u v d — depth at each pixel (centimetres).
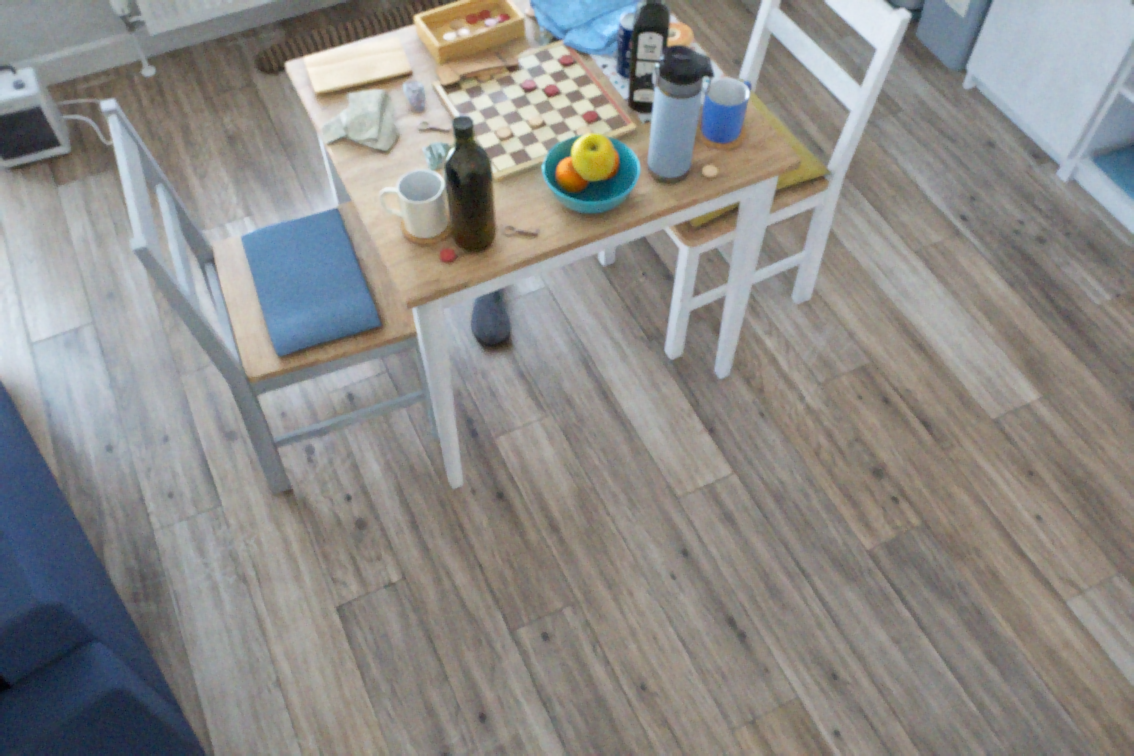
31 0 293.0
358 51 204.5
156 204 284.8
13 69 278.9
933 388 248.9
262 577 221.7
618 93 199.4
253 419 207.5
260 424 209.8
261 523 229.0
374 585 220.5
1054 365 252.7
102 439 241.6
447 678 209.1
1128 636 213.5
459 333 258.9
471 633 214.4
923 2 329.9
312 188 288.1
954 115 304.2
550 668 210.1
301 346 198.7
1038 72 279.9
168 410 246.1
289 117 304.8
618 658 211.2
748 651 212.0
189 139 299.5
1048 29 271.5
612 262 271.4
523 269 182.4
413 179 174.9
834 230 278.3
